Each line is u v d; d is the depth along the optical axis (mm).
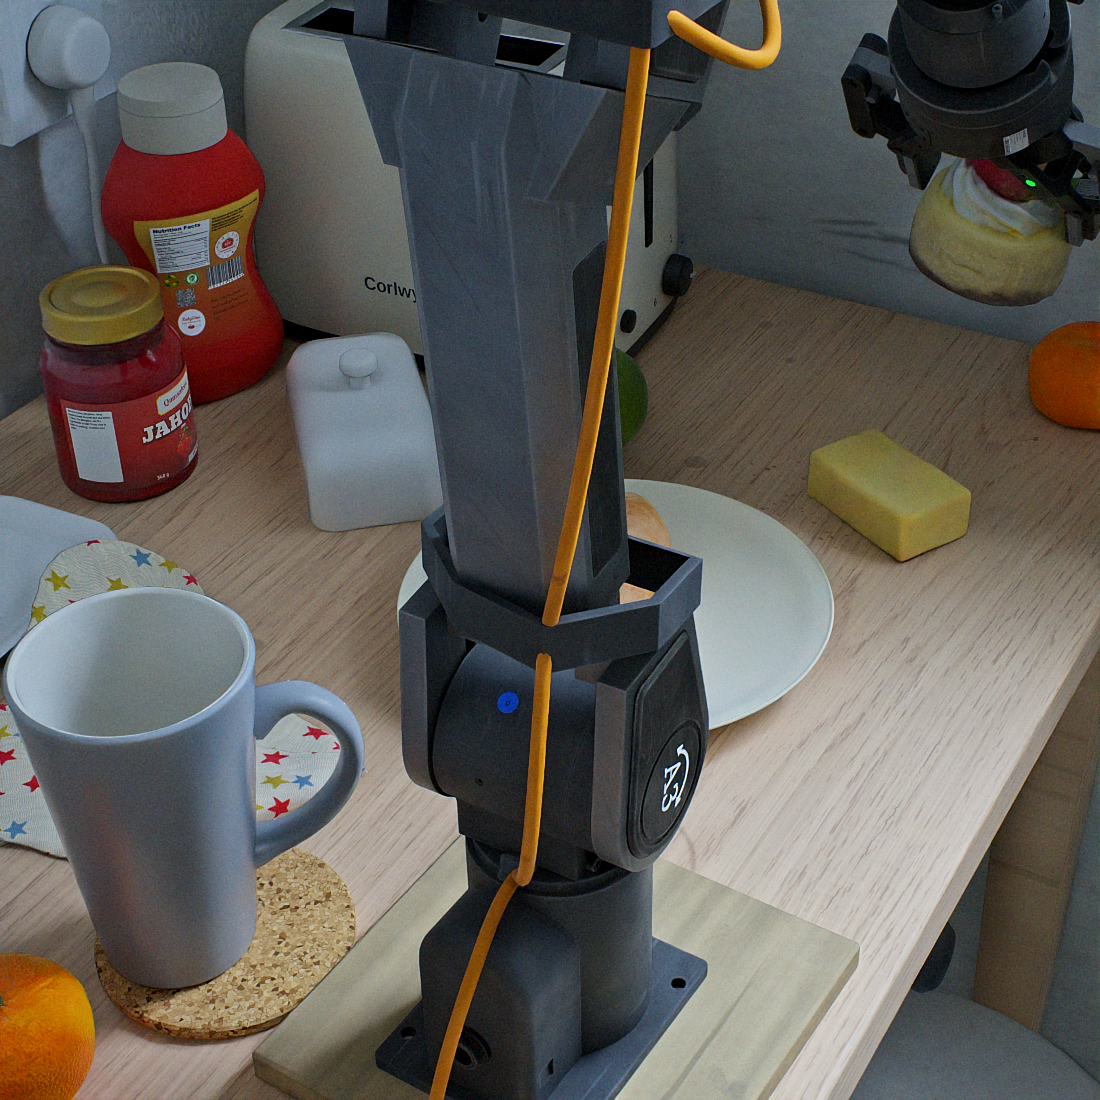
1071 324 1035
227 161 1000
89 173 1052
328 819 717
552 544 550
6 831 799
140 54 1106
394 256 1056
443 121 476
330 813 716
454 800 813
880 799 808
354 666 887
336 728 693
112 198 996
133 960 714
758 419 1052
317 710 687
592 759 599
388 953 727
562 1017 654
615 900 643
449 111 474
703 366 1100
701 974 708
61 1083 667
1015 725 844
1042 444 1026
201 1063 704
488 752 615
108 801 653
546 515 543
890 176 1138
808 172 1164
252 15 1184
